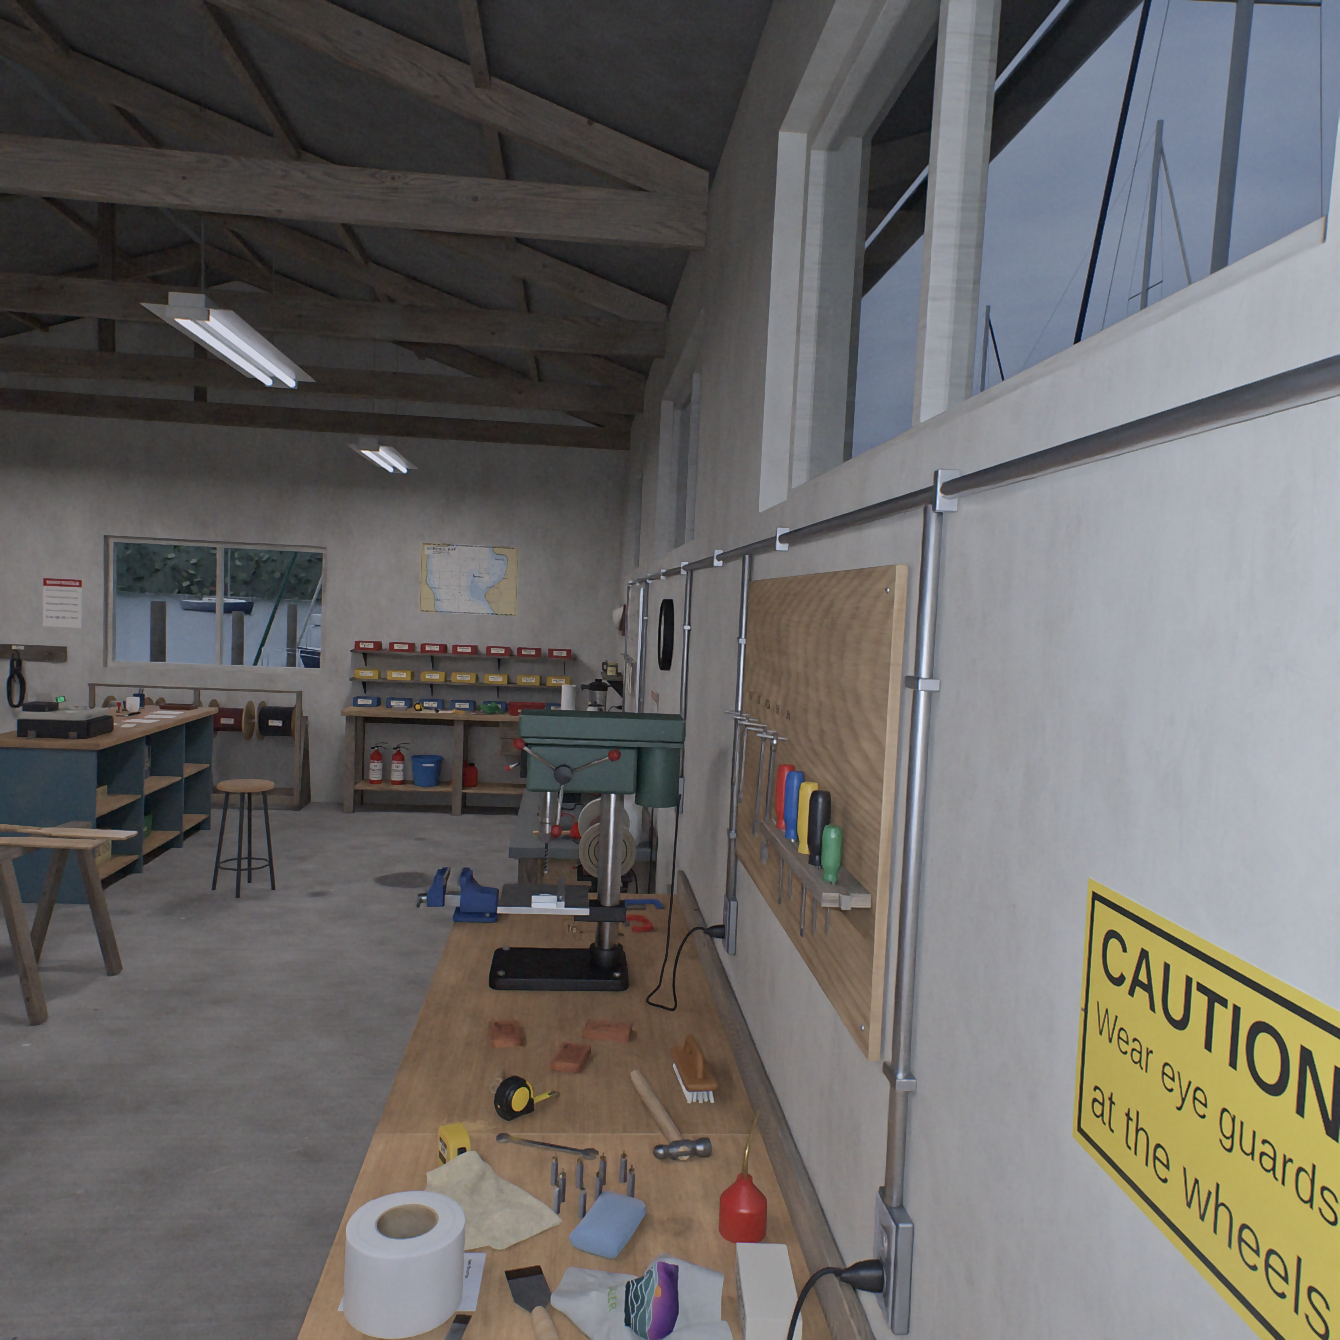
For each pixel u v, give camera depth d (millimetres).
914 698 1191
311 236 6714
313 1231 3169
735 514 2737
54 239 7559
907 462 1325
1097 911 810
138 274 8173
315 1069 4217
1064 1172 855
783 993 1928
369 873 7148
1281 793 614
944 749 1154
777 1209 1728
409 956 5555
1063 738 880
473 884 3208
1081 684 853
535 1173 1802
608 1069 2208
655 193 3638
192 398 9150
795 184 2346
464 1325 1405
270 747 9404
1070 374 896
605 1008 2535
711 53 2956
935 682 1171
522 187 3602
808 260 2310
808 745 1713
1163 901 728
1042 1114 896
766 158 2485
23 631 9173
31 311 5075
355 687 9426
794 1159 1725
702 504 3466
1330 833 575
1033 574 950
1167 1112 712
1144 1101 739
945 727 1154
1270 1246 610
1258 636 639
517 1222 1635
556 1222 1655
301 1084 4087
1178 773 716
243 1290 2901
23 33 4968
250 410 8301
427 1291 1406
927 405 1475
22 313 8606
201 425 9170
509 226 3607
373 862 7442
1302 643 602
